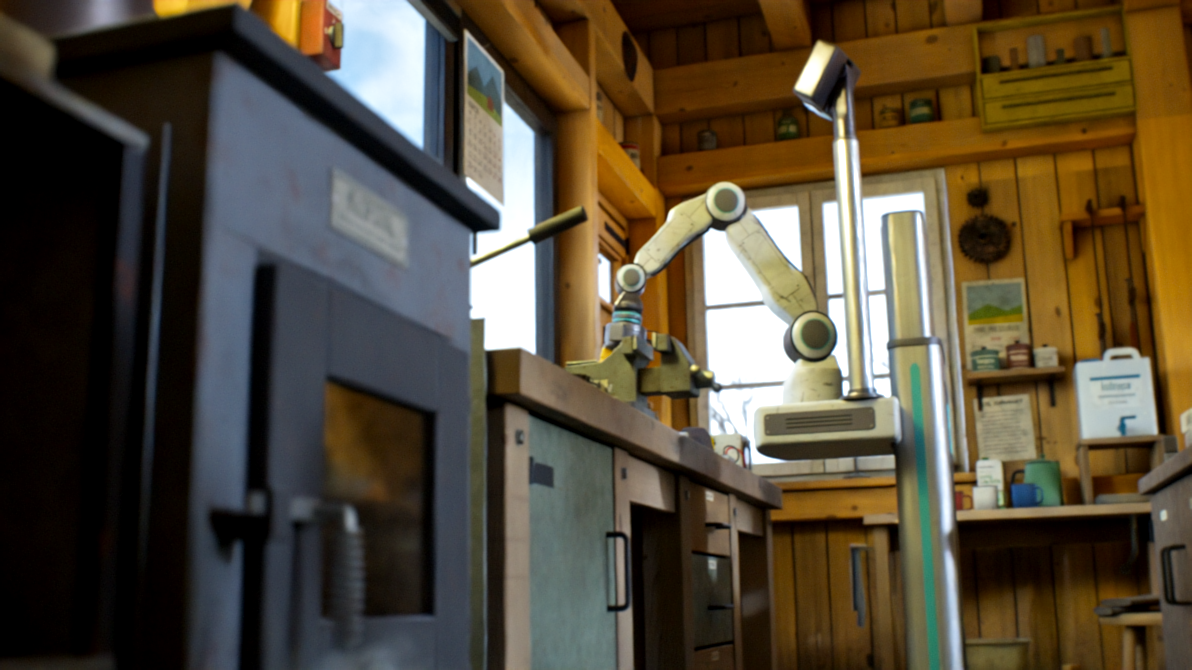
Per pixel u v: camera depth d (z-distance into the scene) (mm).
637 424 2176
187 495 850
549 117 4134
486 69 3554
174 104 921
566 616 1837
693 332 5084
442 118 3260
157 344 883
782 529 4818
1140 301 4568
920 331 2416
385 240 1162
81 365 849
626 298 2587
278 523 860
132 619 841
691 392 2216
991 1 4971
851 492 4629
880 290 4865
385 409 1308
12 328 875
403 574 1264
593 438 2063
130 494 861
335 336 1012
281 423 921
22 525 838
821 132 5087
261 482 902
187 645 828
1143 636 3703
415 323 1225
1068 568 4464
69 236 875
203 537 854
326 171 1065
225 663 866
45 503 835
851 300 2393
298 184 1017
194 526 847
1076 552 4466
